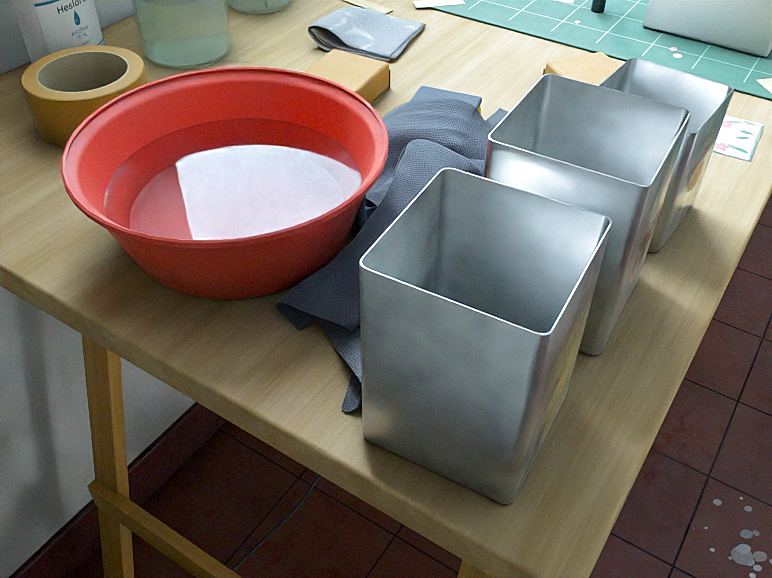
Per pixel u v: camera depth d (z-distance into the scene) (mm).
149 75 764
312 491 1303
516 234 414
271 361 485
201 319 512
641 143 486
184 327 506
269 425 453
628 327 511
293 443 449
